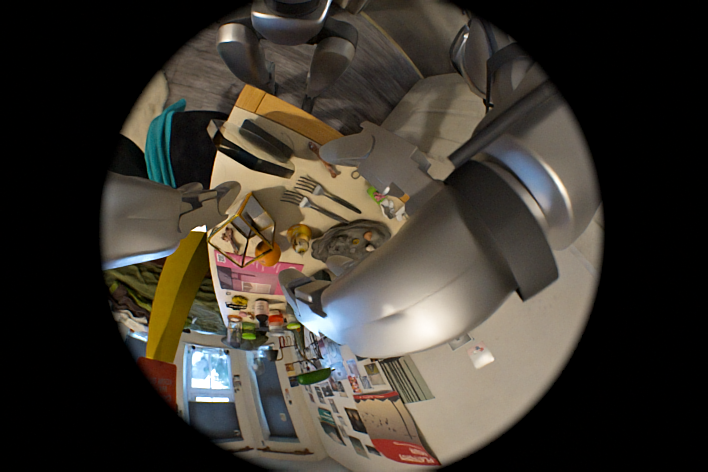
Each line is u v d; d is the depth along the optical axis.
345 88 0.622
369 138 0.058
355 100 0.699
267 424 0.539
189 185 0.079
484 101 0.062
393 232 0.517
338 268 0.137
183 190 0.071
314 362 0.950
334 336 0.050
